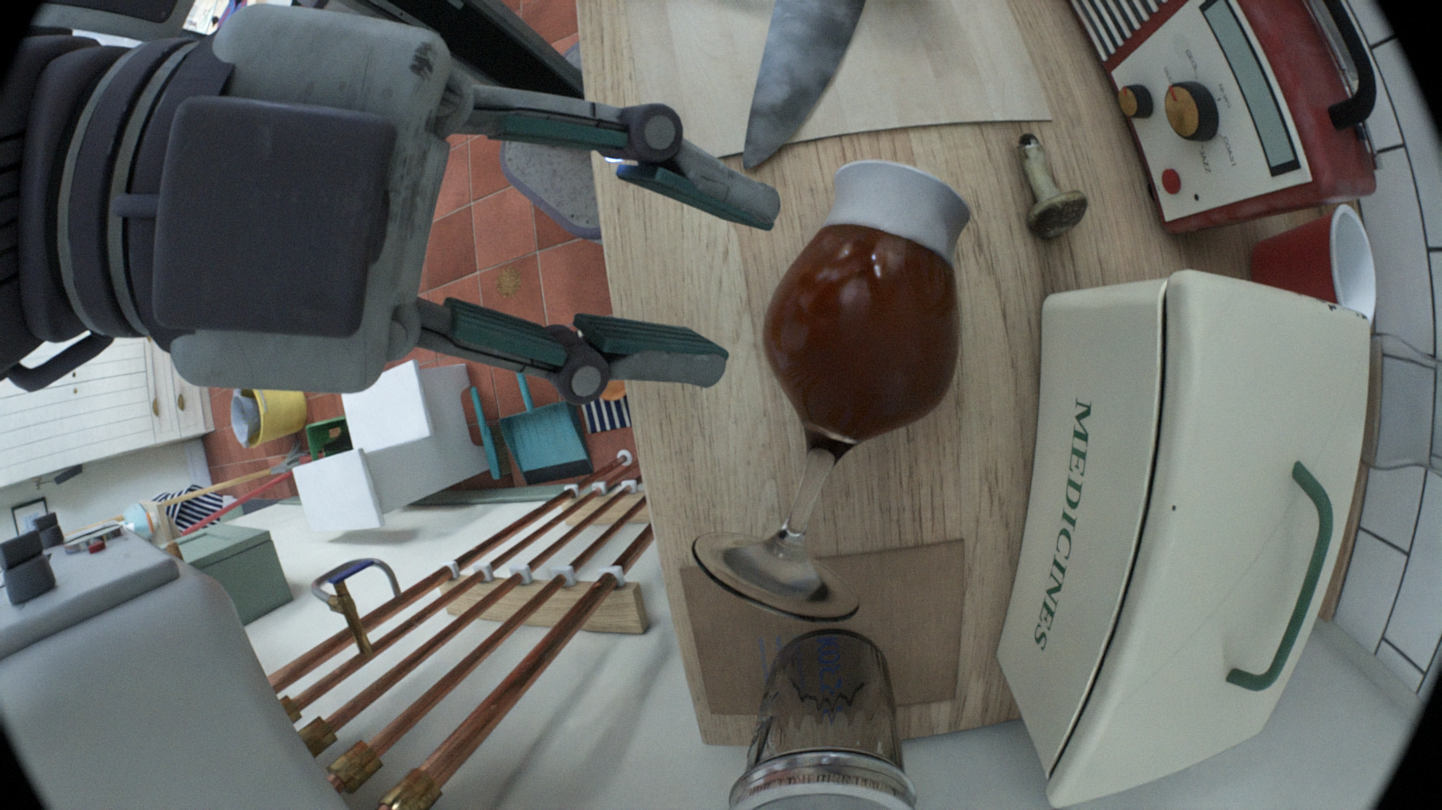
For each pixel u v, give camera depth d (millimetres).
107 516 1231
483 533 1034
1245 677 90
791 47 231
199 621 95
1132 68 155
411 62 56
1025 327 232
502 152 980
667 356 136
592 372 122
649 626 569
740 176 124
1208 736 105
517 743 360
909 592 264
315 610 635
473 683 459
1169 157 160
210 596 105
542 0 1155
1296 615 70
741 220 133
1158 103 149
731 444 280
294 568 849
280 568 658
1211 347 98
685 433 286
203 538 635
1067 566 183
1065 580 182
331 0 325
